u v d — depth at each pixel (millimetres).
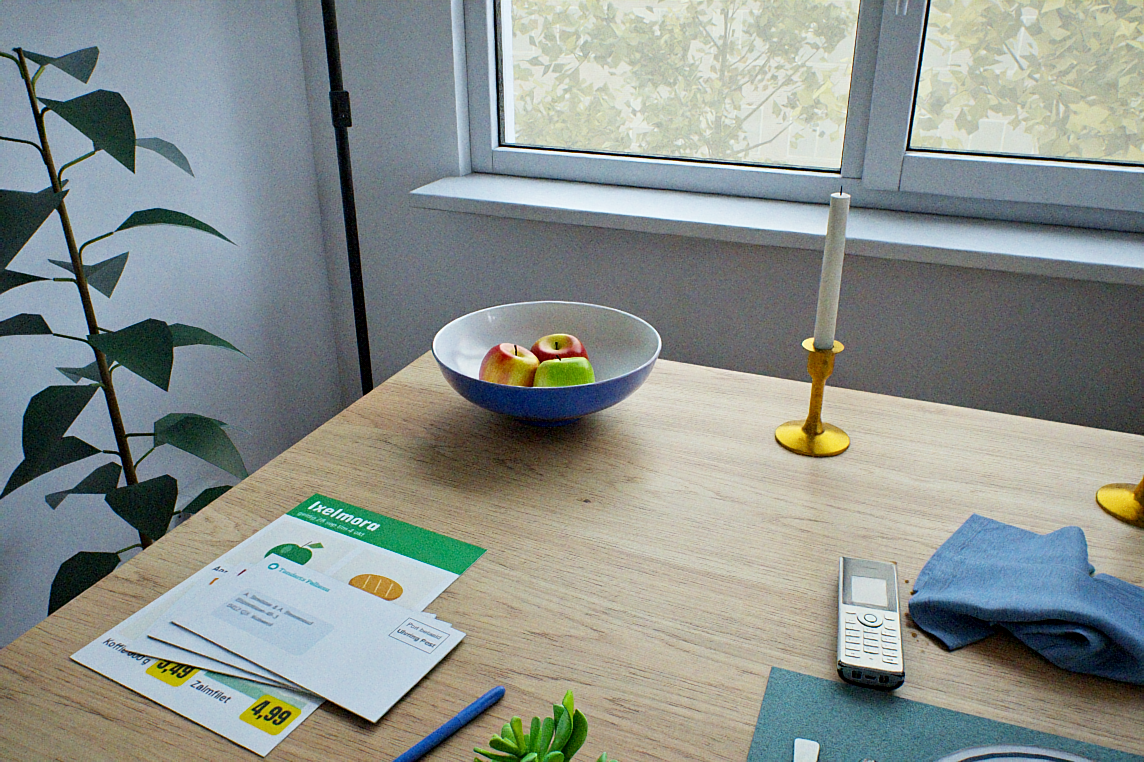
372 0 1783
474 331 1183
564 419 1044
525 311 1219
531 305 1220
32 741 662
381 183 1935
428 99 1818
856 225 1523
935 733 663
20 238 1039
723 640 757
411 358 2082
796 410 1135
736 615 786
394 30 1789
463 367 1142
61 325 1473
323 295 2082
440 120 1826
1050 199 1486
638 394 1177
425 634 756
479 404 1033
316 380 2108
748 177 1681
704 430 1088
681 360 1824
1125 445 1053
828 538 888
